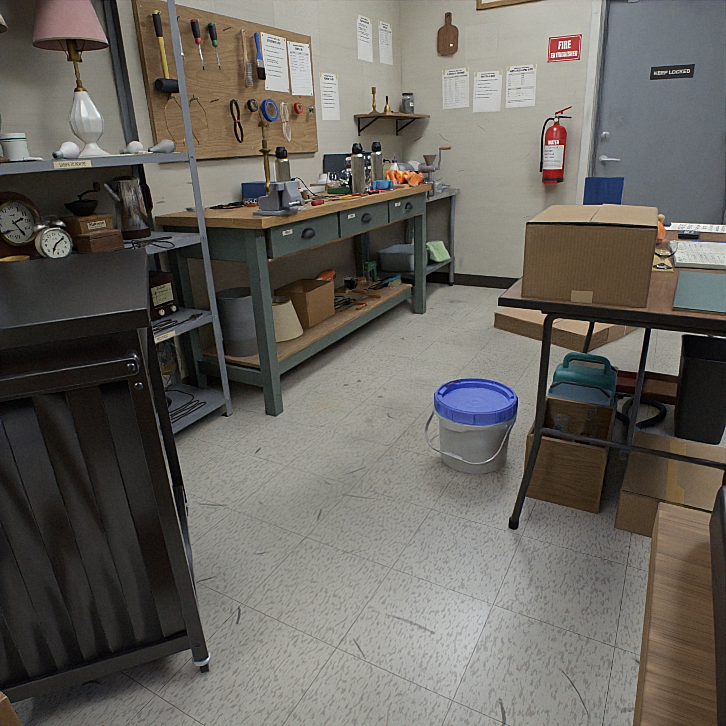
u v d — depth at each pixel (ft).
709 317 3.735
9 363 2.867
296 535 5.594
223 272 9.271
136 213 6.982
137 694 3.959
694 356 7.355
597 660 4.072
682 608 0.977
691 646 0.901
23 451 3.083
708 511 4.940
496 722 3.665
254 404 8.526
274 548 5.422
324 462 6.877
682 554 1.106
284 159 8.546
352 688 3.958
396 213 10.447
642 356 4.993
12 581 3.317
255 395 8.836
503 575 4.950
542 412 5.122
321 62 10.789
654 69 11.343
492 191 13.726
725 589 0.862
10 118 5.904
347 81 11.710
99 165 5.732
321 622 4.540
